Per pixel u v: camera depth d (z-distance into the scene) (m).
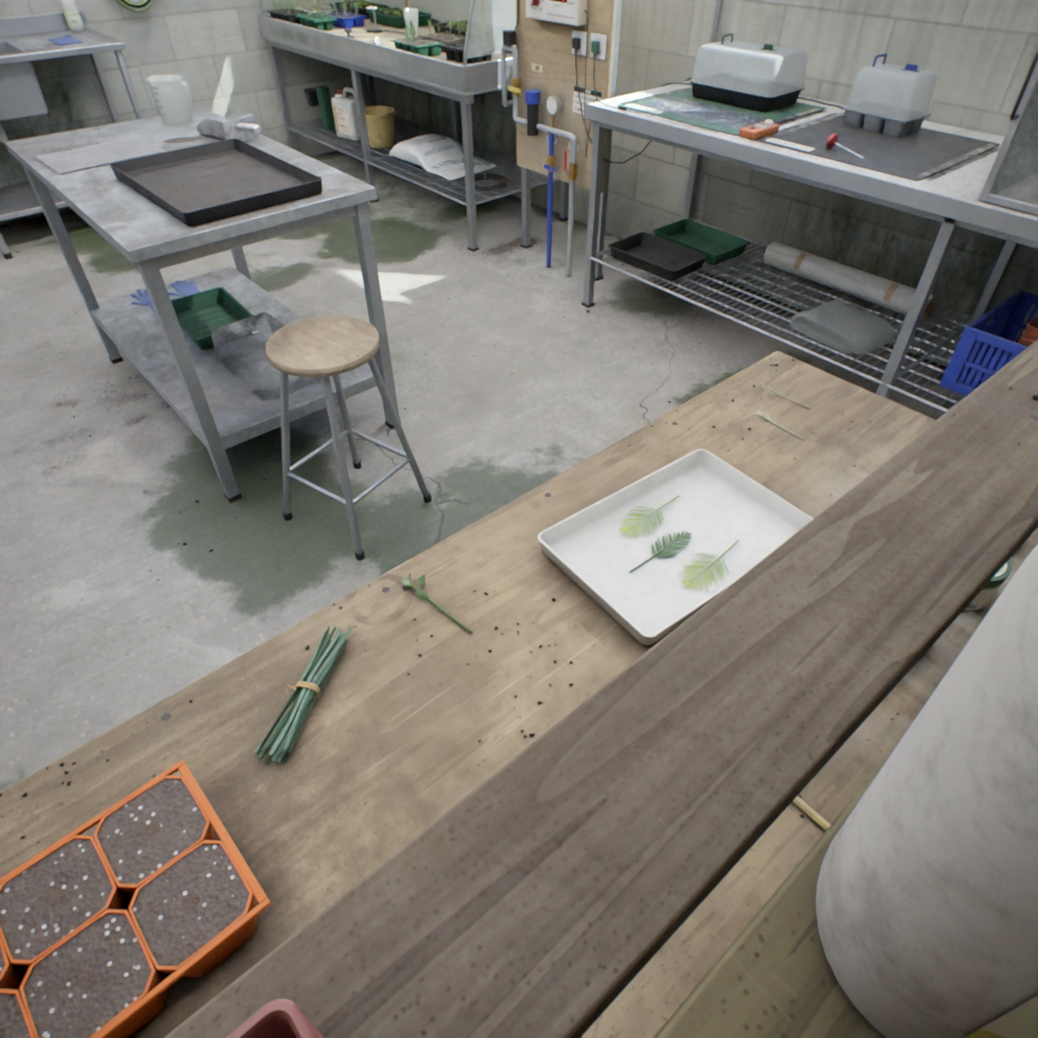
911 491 0.344
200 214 1.806
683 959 0.555
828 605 0.291
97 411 2.685
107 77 4.090
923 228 2.732
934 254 2.073
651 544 0.893
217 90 4.487
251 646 1.867
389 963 0.196
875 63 2.375
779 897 0.209
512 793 0.232
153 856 0.566
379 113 4.429
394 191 4.519
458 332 3.133
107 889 0.548
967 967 0.144
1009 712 0.120
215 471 2.413
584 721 0.252
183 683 1.782
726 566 0.860
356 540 2.061
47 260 3.736
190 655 1.846
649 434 1.072
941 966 0.150
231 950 0.555
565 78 3.078
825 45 2.708
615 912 0.206
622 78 3.459
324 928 0.203
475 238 3.769
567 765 0.240
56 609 1.963
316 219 2.005
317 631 0.797
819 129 2.458
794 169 2.250
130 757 0.684
